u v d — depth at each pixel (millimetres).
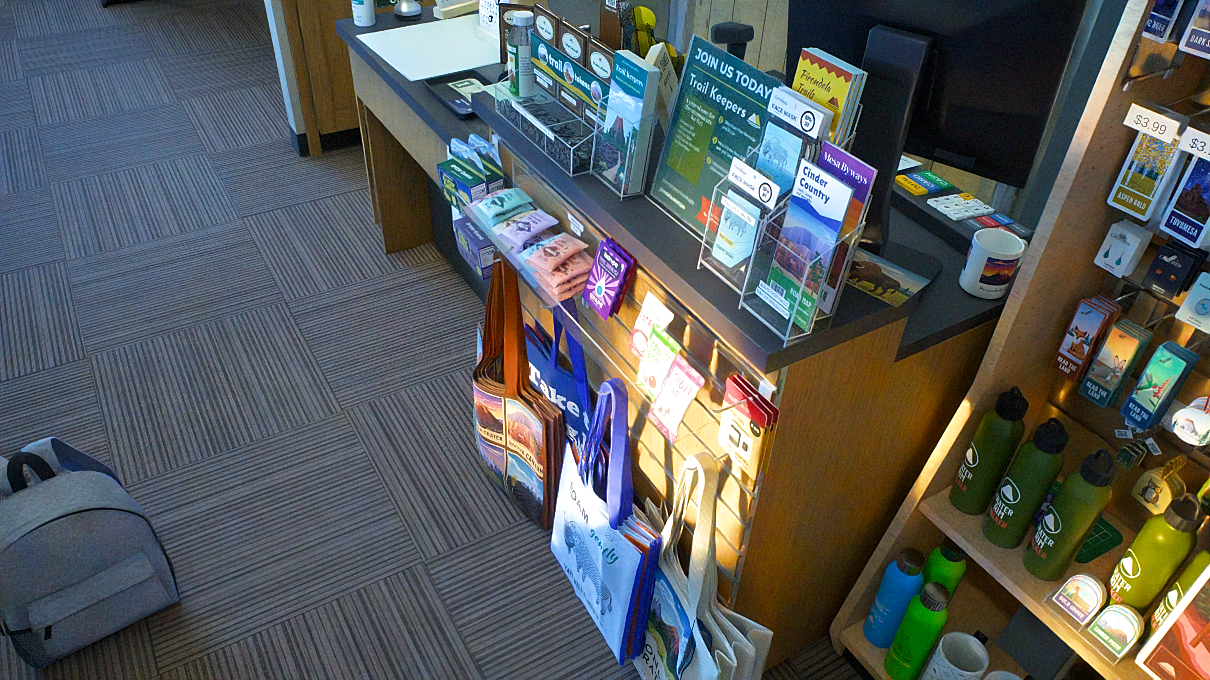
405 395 2545
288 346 2700
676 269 1353
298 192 3433
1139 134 1254
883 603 1729
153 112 3950
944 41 1182
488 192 1848
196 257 3060
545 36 1675
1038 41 1125
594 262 1552
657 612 1675
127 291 2893
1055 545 1459
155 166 3560
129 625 1933
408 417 2475
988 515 1570
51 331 2718
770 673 1896
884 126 1258
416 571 2071
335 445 2381
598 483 1715
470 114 2083
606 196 1522
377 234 3214
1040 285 1394
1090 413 1616
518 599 2021
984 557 1554
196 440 2377
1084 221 1347
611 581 1661
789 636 1853
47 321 2756
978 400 1527
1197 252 1300
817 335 1236
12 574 1689
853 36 1264
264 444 2374
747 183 1239
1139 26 1115
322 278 2986
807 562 1678
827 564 1737
